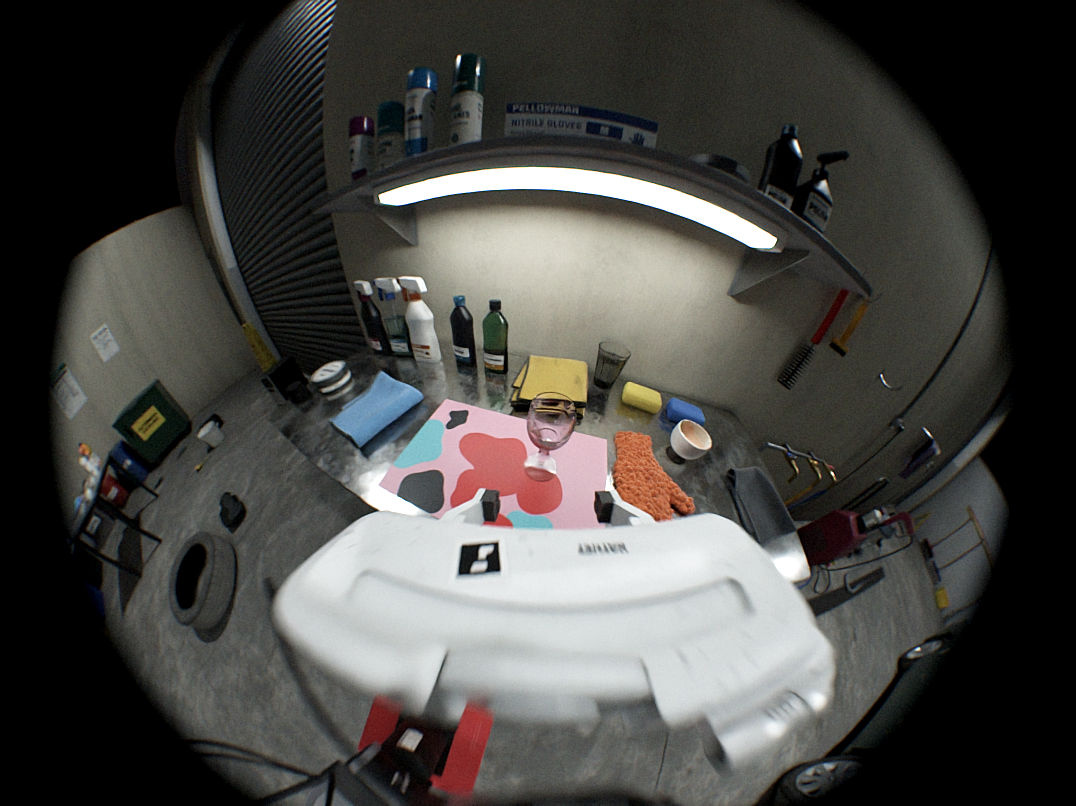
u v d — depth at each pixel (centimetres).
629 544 6.8
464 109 14.8
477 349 66.1
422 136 18.1
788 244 15.5
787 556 19.1
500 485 31.4
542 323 55.8
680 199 17.3
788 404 44.7
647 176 16.6
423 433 37.4
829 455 47.2
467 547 6.9
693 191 15.8
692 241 31.1
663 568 5.4
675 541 6.5
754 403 50.1
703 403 56.5
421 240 44.9
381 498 26.2
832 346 25.4
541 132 15.6
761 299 32.0
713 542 5.8
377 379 44.0
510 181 22.3
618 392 54.9
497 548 7.0
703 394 55.1
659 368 54.7
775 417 49.7
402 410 38.3
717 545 5.6
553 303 51.1
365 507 92.2
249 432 101.4
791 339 33.4
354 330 100.9
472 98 13.5
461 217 39.5
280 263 72.7
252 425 107.8
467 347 52.8
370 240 45.8
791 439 51.9
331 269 74.7
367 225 42.2
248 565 38.9
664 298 41.9
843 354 24.2
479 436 38.6
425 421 39.9
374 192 22.8
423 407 42.9
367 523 7.2
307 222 53.6
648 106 14.4
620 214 32.5
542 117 13.9
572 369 50.9
